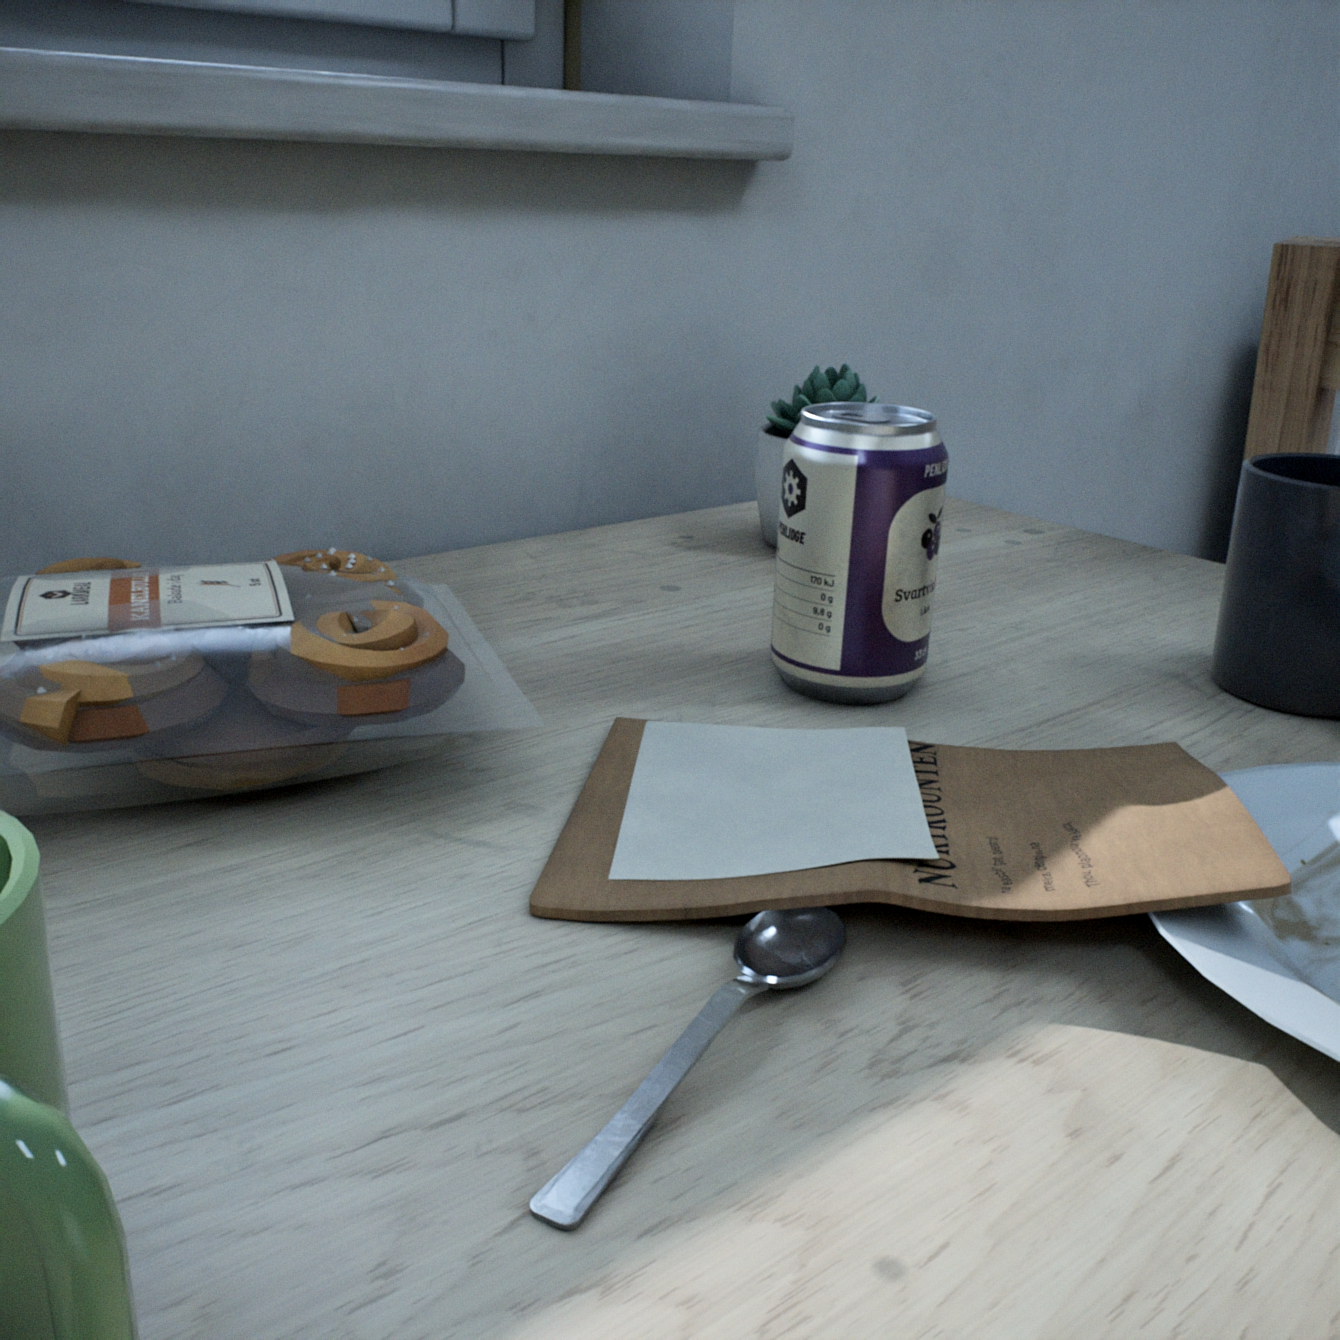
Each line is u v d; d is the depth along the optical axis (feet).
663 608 2.201
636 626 2.109
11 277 1.940
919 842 1.360
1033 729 1.765
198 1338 0.815
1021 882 1.266
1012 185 3.268
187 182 2.055
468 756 1.627
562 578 2.342
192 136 2.028
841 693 1.804
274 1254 0.879
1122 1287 0.876
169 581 1.586
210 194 2.082
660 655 1.987
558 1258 0.883
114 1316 0.603
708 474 2.912
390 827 1.447
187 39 2.500
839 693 1.805
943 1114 1.032
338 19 2.601
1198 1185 0.968
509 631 2.067
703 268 2.738
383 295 2.313
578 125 2.345
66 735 1.337
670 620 2.143
